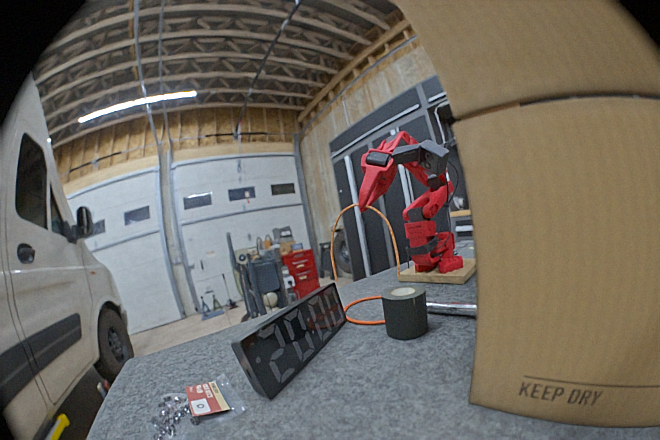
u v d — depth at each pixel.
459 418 0.104
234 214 3.731
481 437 0.084
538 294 0.074
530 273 0.076
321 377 0.179
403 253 2.260
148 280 2.728
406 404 0.130
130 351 1.389
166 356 0.233
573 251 0.058
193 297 3.300
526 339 0.081
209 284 3.494
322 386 0.166
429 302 0.270
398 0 0.054
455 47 0.058
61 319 0.445
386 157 0.286
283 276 1.836
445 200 0.382
